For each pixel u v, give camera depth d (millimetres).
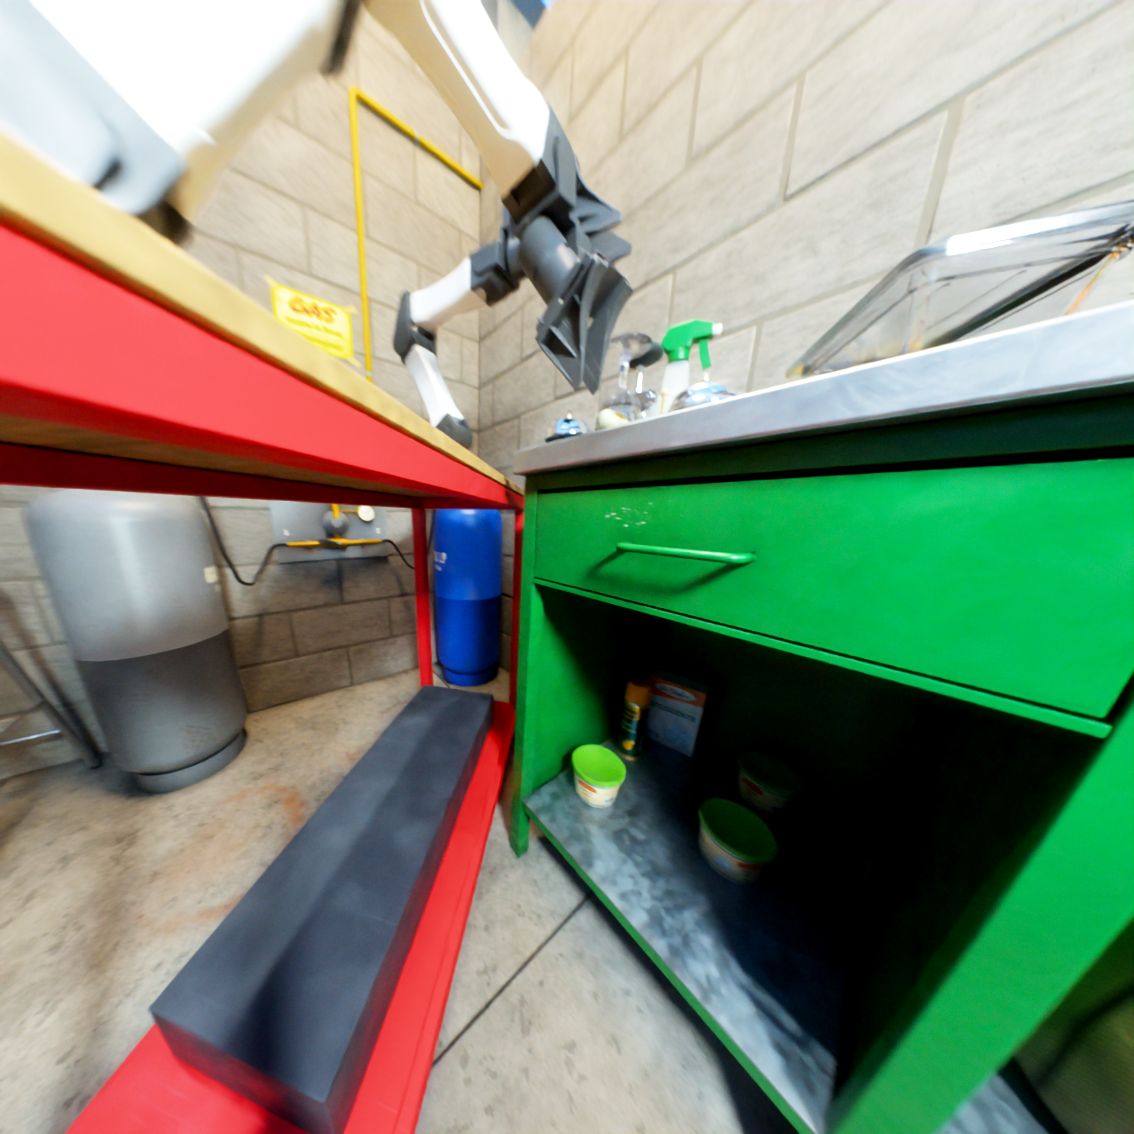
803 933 423
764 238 576
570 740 728
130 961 495
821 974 382
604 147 799
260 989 318
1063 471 149
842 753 581
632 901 463
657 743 809
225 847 683
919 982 227
